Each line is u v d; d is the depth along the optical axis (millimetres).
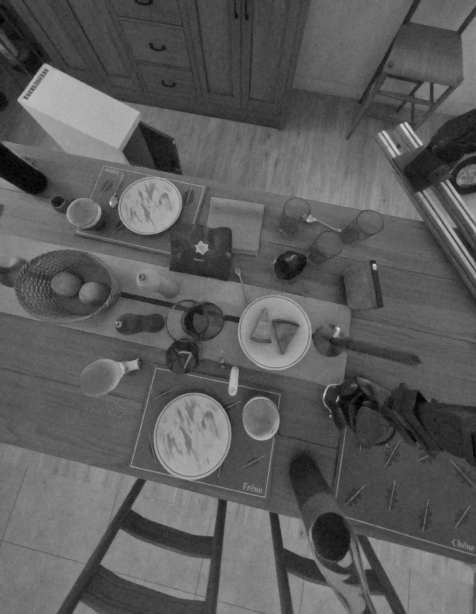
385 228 585
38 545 1068
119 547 1065
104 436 489
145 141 1107
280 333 489
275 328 493
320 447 483
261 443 481
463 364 517
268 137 1523
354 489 463
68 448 484
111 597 443
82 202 549
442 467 471
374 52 1322
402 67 1069
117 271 562
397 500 459
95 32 1187
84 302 511
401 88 1471
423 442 336
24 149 635
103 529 1080
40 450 484
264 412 484
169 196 590
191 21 1053
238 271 556
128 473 474
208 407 487
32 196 606
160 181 591
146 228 569
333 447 484
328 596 1027
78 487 1115
